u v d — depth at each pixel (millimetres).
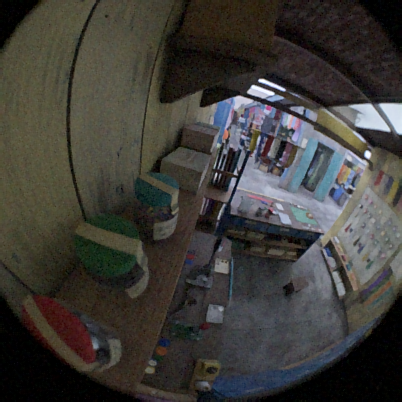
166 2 147
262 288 1495
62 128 111
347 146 1477
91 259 90
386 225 749
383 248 634
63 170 128
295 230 1603
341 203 4474
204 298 759
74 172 149
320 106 1628
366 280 665
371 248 921
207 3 185
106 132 195
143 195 197
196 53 272
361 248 1152
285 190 4666
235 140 10726
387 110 450
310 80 1162
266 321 1010
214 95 779
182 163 438
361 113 976
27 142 66
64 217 136
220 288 850
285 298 1306
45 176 99
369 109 758
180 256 244
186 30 230
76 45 73
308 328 722
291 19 445
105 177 222
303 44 608
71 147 134
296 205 2135
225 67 276
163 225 222
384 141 938
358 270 983
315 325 720
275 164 5638
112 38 114
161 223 217
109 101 175
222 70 281
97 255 96
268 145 1792
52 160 107
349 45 304
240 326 979
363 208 1456
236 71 276
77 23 52
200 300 741
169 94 325
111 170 236
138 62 195
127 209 314
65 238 136
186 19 215
